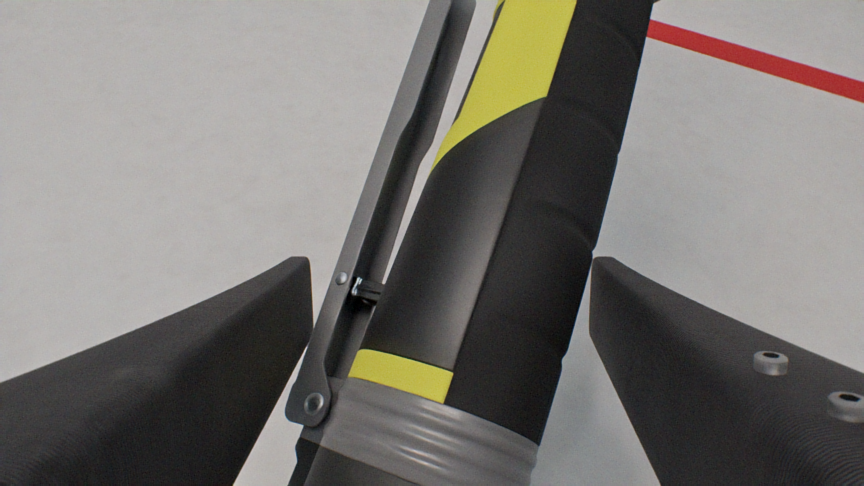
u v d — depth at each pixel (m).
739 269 0.187
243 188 0.204
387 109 0.235
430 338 0.087
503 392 0.084
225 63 0.253
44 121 0.225
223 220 0.194
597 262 0.103
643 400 0.076
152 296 0.174
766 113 0.241
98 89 0.238
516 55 0.104
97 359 0.057
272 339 0.086
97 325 0.167
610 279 0.093
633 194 0.208
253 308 0.079
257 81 0.245
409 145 0.127
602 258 0.104
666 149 0.224
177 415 0.056
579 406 0.155
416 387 0.085
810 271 0.187
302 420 0.098
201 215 0.195
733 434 0.051
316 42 0.265
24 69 0.246
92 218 0.193
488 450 0.081
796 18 0.293
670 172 0.216
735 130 0.233
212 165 0.211
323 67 0.252
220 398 0.067
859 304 0.179
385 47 0.264
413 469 0.080
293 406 0.100
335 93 0.241
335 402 0.100
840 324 0.174
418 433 0.082
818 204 0.207
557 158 0.095
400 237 0.192
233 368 0.071
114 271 0.179
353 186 0.206
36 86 0.239
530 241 0.090
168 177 0.207
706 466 0.056
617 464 0.146
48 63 0.250
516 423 0.084
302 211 0.198
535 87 0.100
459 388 0.083
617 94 0.102
